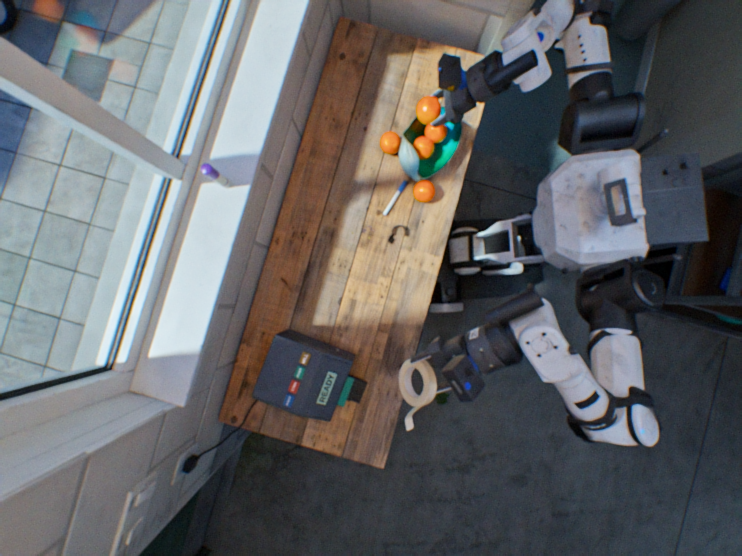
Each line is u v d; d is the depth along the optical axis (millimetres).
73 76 2006
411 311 1046
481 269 1671
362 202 1060
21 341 1924
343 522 1889
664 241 688
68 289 1941
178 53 814
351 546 1884
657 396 1930
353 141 1068
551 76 2010
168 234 756
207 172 690
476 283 1782
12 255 1946
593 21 726
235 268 878
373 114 1072
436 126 865
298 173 1063
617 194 619
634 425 546
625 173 606
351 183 1062
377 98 1075
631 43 2022
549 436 1916
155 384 766
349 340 1041
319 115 1071
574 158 739
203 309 774
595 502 1901
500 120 1996
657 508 1902
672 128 1621
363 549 1883
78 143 1977
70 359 1921
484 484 1903
